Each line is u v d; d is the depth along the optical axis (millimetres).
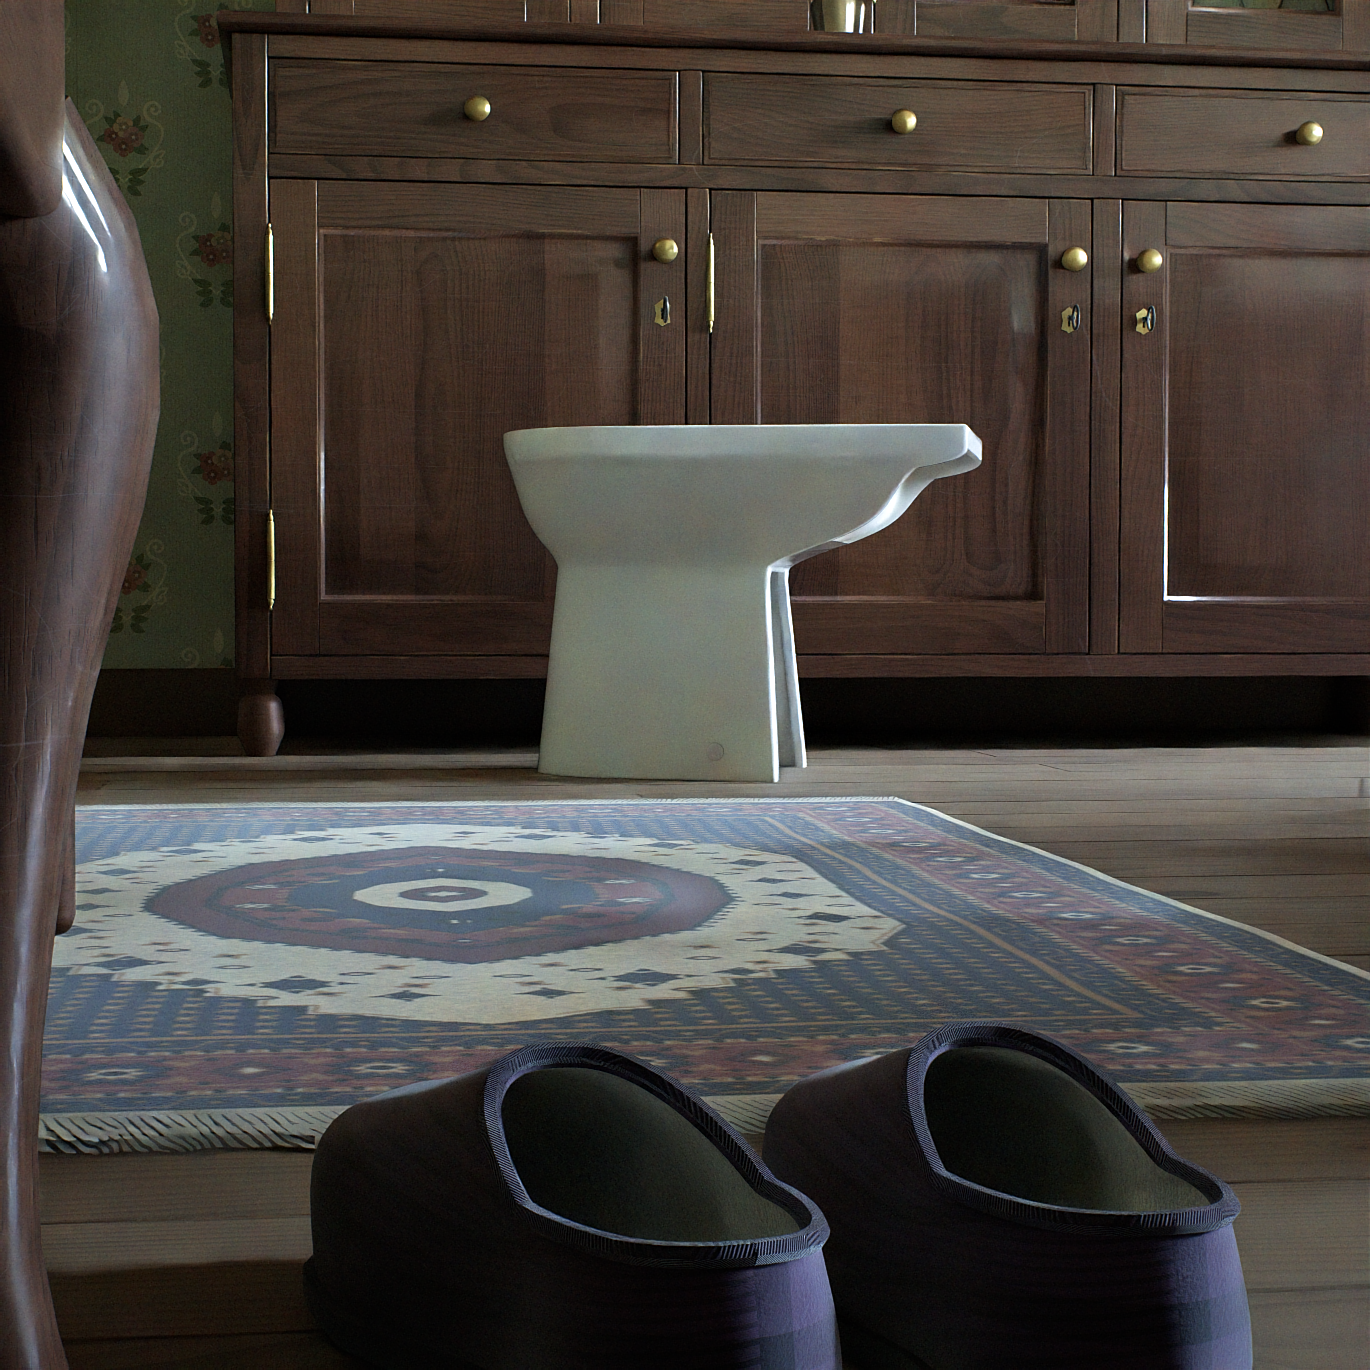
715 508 2809
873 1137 694
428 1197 661
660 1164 735
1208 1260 593
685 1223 728
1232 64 3361
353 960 1412
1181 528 3389
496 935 1515
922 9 3539
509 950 1452
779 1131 761
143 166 3650
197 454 3678
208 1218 857
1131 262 3359
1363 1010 1249
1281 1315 743
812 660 3316
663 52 3256
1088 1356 589
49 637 484
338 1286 710
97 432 486
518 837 2118
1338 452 3414
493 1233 628
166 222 3658
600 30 3225
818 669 3318
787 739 3056
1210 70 3365
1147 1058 1118
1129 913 1624
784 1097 794
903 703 3833
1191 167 3367
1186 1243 591
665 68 3257
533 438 2836
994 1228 617
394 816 2314
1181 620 3389
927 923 1573
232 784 2768
